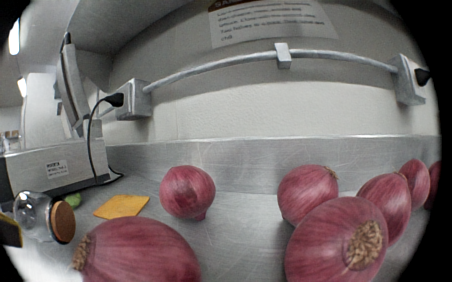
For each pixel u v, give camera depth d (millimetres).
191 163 262
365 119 138
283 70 204
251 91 237
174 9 271
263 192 209
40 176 111
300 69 189
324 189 85
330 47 146
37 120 563
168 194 134
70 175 188
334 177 90
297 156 179
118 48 397
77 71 202
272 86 219
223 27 230
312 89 186
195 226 144
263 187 208
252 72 230
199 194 136
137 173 351
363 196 54
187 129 308
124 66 407
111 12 189
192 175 146
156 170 310
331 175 91
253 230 126
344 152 142
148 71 346
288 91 208
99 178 263
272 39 198
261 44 211
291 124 215
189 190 134
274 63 209
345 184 142
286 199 106
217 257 94
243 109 249
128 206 178
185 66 290
